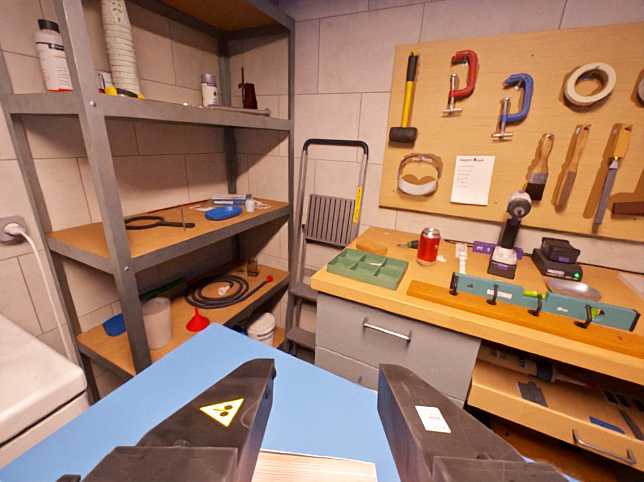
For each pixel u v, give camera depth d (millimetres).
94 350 1006
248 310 1321
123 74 900
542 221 1034
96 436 454
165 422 98
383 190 1264
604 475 849
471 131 1056
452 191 1136
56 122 924
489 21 978
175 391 539
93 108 641
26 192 889
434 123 1102
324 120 1338
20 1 807
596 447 646
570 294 776
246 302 1336
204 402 110
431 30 1058
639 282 868
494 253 919
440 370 770
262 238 1714
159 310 1247
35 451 429
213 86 1258
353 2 1148
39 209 913
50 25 779
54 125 921
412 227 1292
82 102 627
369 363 871
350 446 456
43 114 881
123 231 748
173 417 101
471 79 971
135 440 451
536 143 981
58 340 1036
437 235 924
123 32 874
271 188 1582
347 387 564
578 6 875
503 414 757
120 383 1281
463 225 1194
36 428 502
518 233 1113
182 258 1464
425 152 1145
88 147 664
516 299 742
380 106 1210
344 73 1239
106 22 851
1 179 835
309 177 1457
